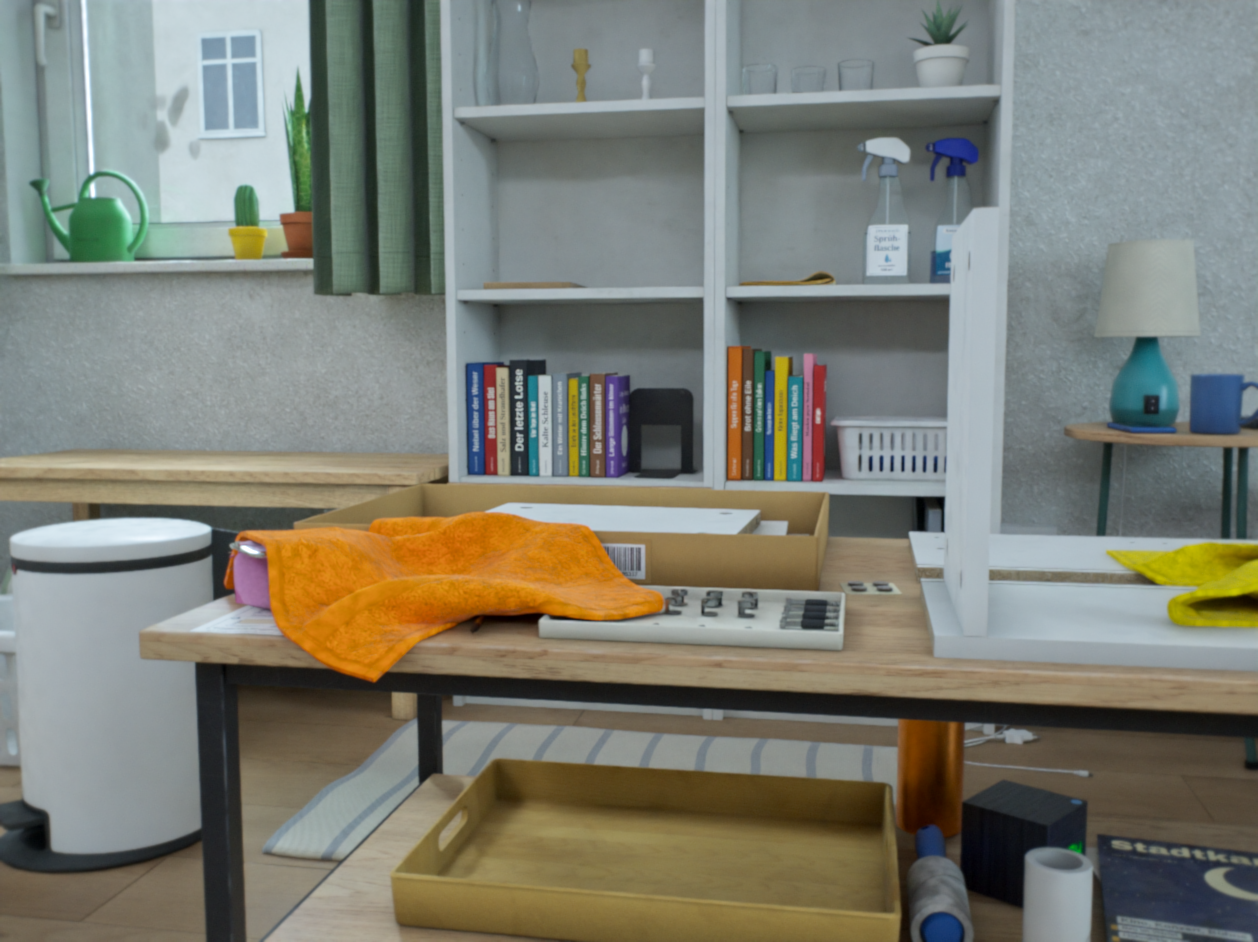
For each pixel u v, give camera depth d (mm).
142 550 1605
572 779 1377
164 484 2299
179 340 2718
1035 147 2339
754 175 2405
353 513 1302
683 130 2366
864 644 912
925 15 2169
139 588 1606
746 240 2420
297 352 2668
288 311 2662
